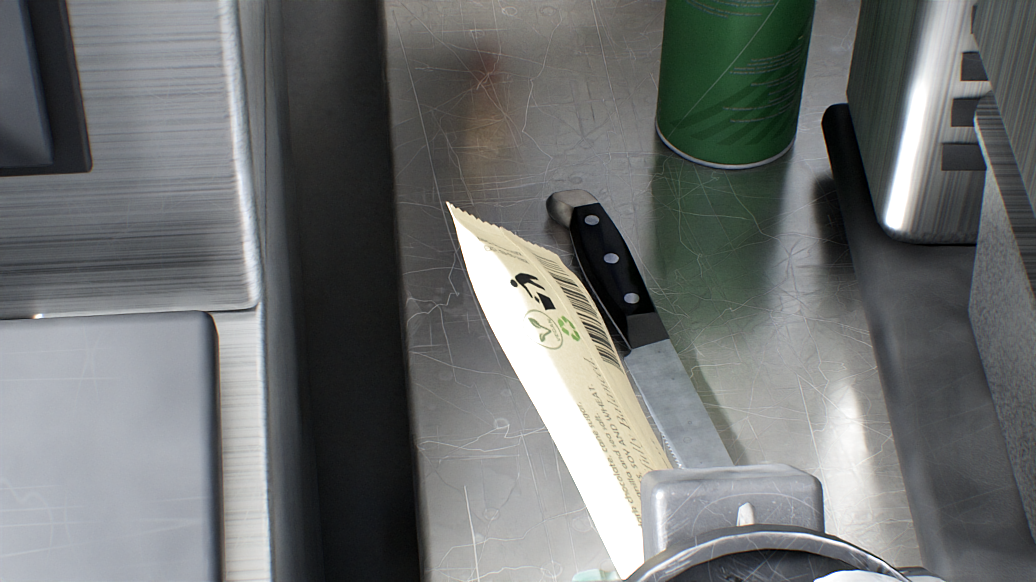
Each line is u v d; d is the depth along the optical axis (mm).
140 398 623
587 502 496
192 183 633
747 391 795
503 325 521
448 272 844
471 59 958
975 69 743
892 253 814
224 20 592
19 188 627
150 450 618
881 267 807
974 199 792
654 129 920
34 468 613
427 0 995
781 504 360
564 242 860
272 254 751
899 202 797
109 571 604
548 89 942
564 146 909
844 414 786
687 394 783
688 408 777
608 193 885
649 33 977
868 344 816
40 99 590
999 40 602
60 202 633
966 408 748
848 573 252
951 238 809
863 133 835
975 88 754
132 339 629
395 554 1399
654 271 847
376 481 1344
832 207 881
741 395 793
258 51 721
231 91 611
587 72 952
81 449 616
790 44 860
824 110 934
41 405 620
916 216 799
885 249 815
